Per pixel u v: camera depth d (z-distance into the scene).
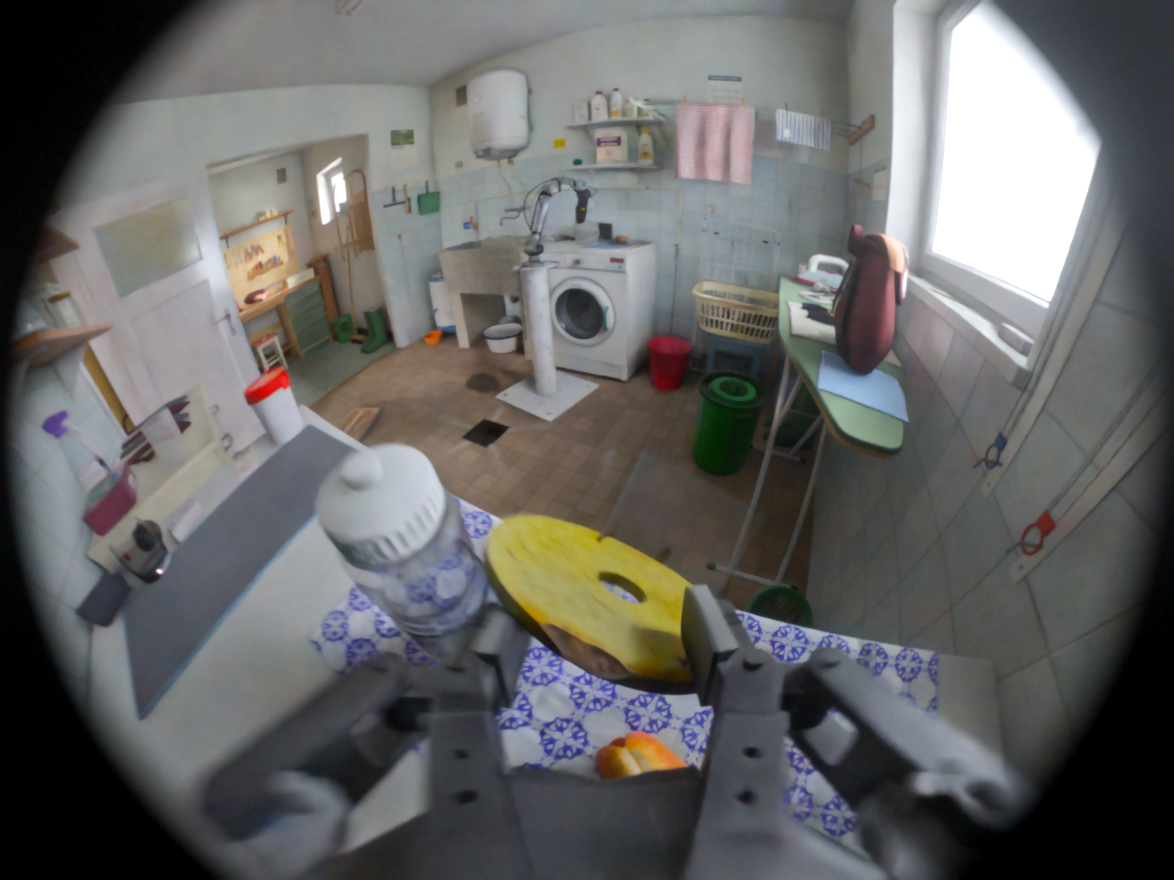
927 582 0.393
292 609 0.279
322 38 0.749
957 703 0.144
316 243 3.158
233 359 1.490
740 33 1.070
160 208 0.689
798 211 1.676
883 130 0.701
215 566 0.291
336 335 3.631
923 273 0.818
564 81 1.731
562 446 1.867
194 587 0.253
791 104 1.261
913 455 0.599
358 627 0.279
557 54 1.589
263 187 2.245
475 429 2.032
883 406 0.498
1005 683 0.133
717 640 0.075
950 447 0.438
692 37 1.211
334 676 0.229
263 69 0.733
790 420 1.827
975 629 0.223
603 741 0.209
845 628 0.654
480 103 1.670
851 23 0.658
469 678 0.062
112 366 0.688
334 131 1.577
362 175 2.229
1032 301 0.275
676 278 2.272
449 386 2.423
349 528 0.123
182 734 0.107
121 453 0.431
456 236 2.973
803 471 1.628
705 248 2.060
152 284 0.803
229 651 0.208
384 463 0.149
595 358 2.320
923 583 0.405
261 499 0.408
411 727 0.057
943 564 0.364
